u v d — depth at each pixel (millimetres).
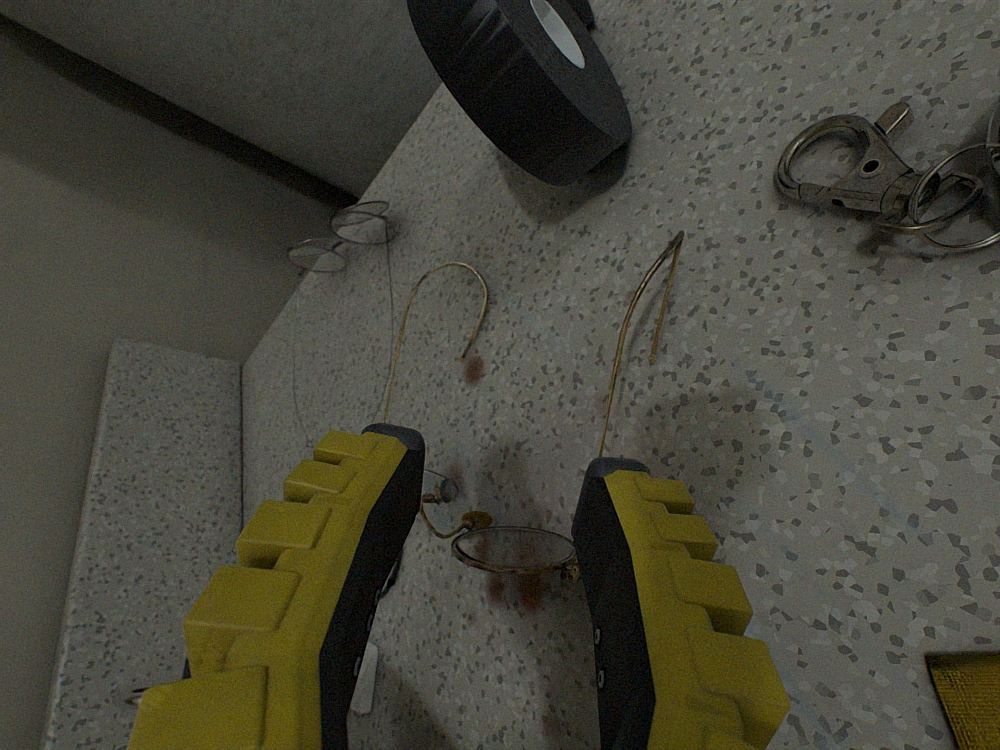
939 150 123
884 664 109
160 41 372
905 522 112
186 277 487
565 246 204
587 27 225
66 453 334
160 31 364
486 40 140
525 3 155
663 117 184
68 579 297
